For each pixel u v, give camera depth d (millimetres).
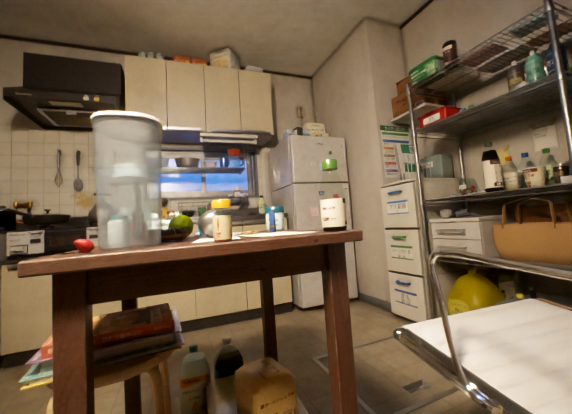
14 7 1885
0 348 1602
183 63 2302
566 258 1111
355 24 2330
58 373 419
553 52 1083
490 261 468
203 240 627
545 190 1390
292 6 2083
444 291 1778
